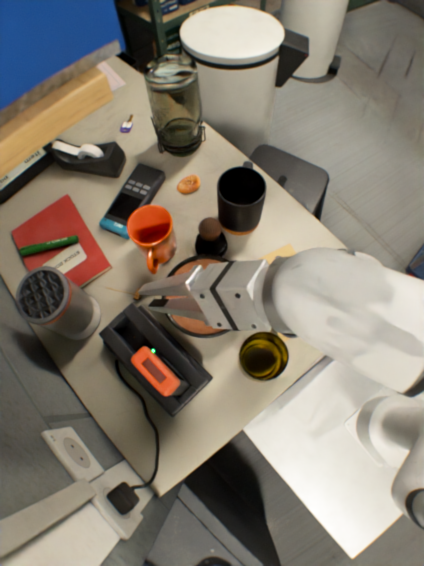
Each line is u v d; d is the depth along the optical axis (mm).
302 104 1736
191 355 600
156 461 548
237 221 620
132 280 656
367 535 583
